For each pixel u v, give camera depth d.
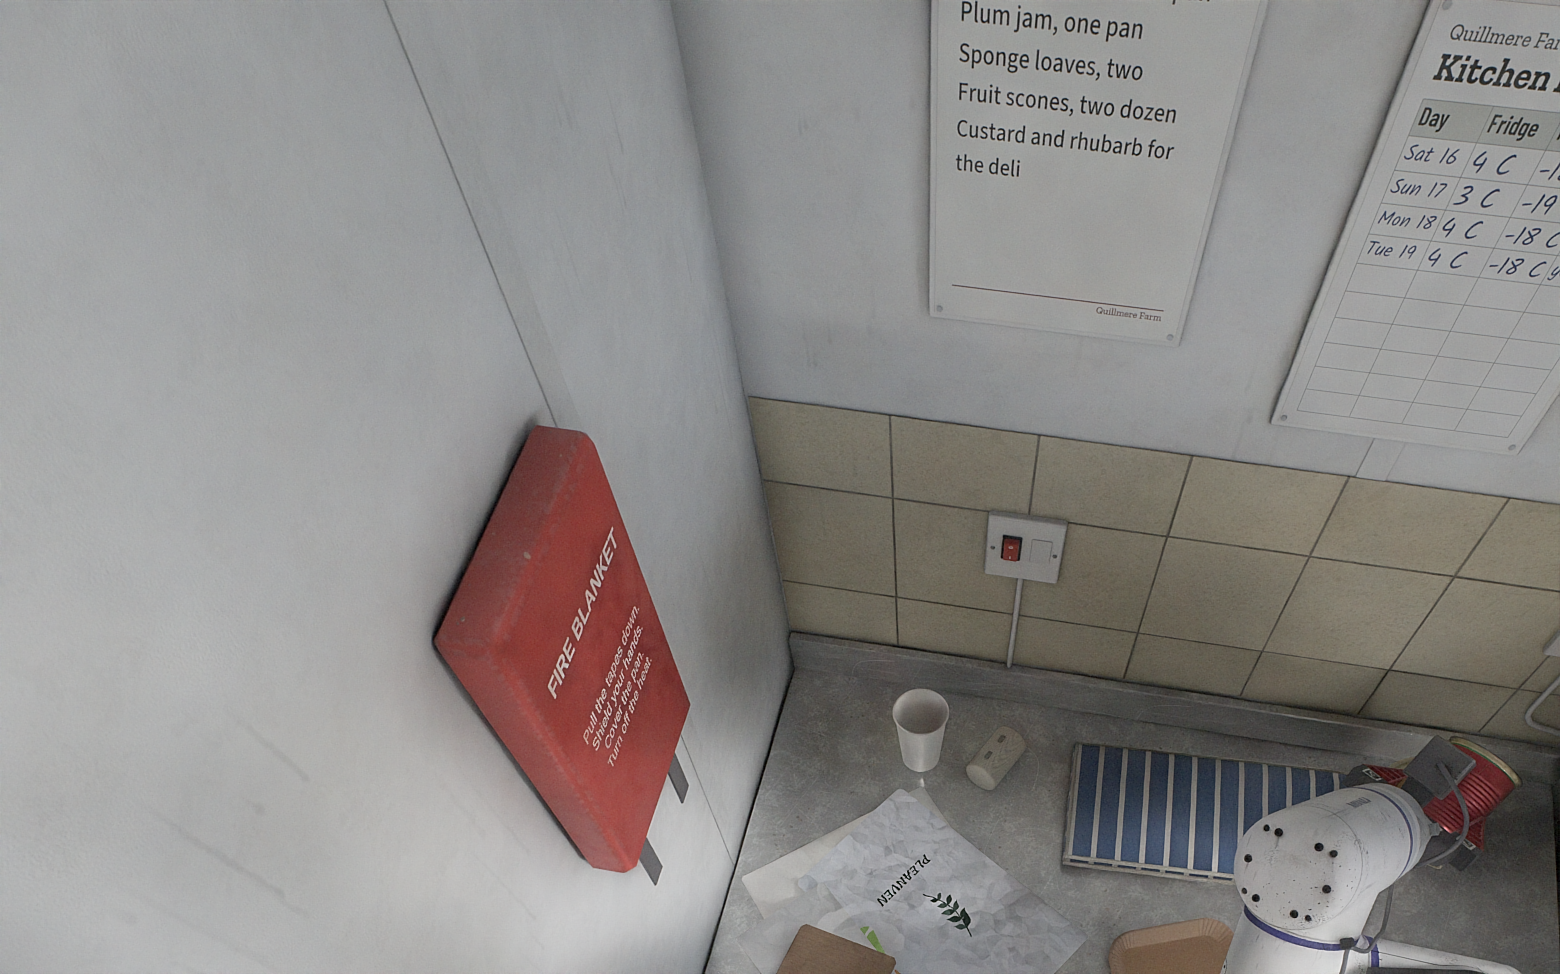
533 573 0.555
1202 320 0.810
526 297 0.570
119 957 0.384
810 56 0.692
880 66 0.689
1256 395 0.862
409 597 0.517
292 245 0.404
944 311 0.838
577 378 0.646
